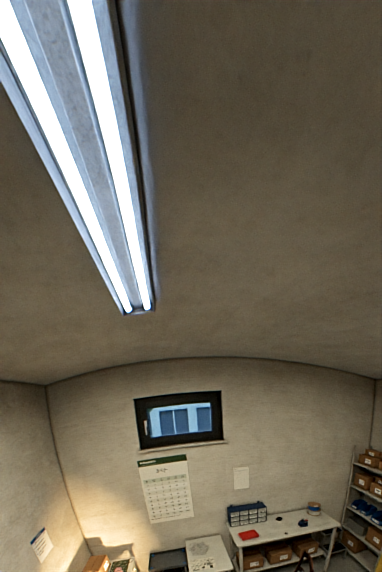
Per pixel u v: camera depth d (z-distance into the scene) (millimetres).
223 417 2332
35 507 1481
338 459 3045
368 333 1046
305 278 561
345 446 2973
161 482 2471
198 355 1868
